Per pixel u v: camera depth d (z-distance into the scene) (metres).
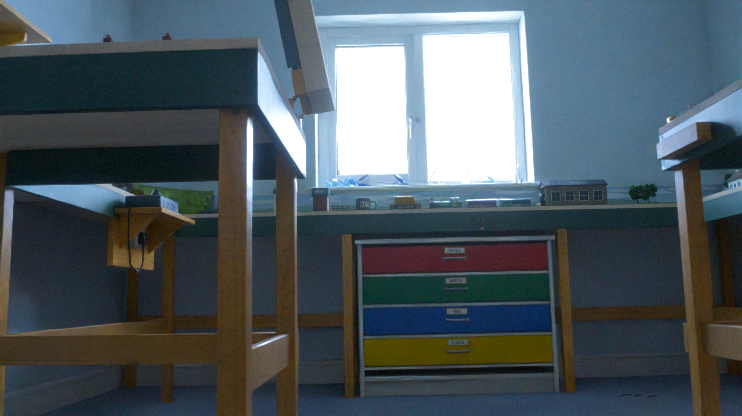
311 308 3.416
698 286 1.464
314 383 3.347
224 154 0.975
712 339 1.398
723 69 3.434
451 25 3.793
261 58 1.003
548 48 3.592
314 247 3.460
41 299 2.586
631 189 3.042
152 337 1.512
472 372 2.976
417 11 3.635
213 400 2.853
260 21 3.642
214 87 0.969
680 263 3.416
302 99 1.511
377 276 2.947
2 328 1.566
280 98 1.192
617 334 3.371
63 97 0.971
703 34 3.590
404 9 3.638
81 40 2.991
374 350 2.901
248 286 0.963
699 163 1.550
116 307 3.332
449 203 3.301
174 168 1.569
